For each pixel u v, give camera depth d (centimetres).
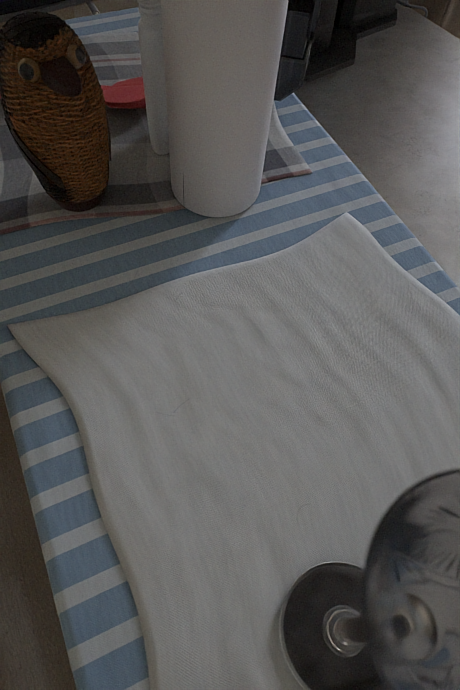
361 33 75.4
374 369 37.3
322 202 46.4
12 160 47.3
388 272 42.1
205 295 40.1
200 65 32.5
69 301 39.4
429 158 62.1
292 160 49.1
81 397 35.0
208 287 40.5
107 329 38.0
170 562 29.7
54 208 44.3
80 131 36.0
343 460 33.5
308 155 49.8
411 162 61.6
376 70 71.8
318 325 39.1
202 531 30.8
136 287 40.4
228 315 39.2
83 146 37.3
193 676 26.8
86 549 30.0
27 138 36.3
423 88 69.9
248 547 30.4
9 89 33.3
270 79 35.0
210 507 31.5
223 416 34.8
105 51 57.6
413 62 73.3
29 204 44.4
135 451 33.2
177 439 33.8
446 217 56.8
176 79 34.6
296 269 41.9
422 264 43.0
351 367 37.3
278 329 38.8
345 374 36.9
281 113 53.1
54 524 30.7
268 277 41.3
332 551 30.5
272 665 27.3
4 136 49.0
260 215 45.2
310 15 43.0
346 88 69.1
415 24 79.0
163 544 30.2
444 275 42.5
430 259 43.4
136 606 28.5
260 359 37.3
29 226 43.1
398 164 61.3
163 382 36.0
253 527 31.0
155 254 42.3
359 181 48.1
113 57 57.1
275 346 37.9
